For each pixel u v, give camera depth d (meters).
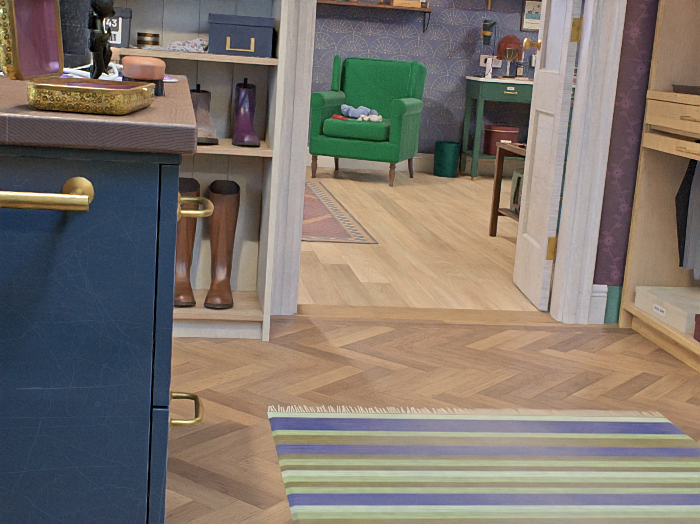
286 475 2.447
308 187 7.256
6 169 1.045
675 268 4.042
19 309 1.075
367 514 2.272
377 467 2.529
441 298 4.323
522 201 4.601
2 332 1.077
